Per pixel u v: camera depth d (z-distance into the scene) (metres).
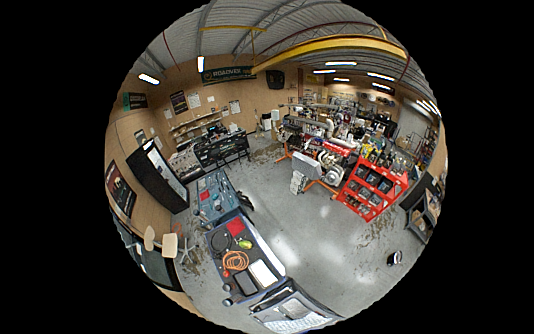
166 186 1.333
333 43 0.512
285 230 1.530
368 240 1.045
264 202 2.028
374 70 2.789
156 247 0.606
